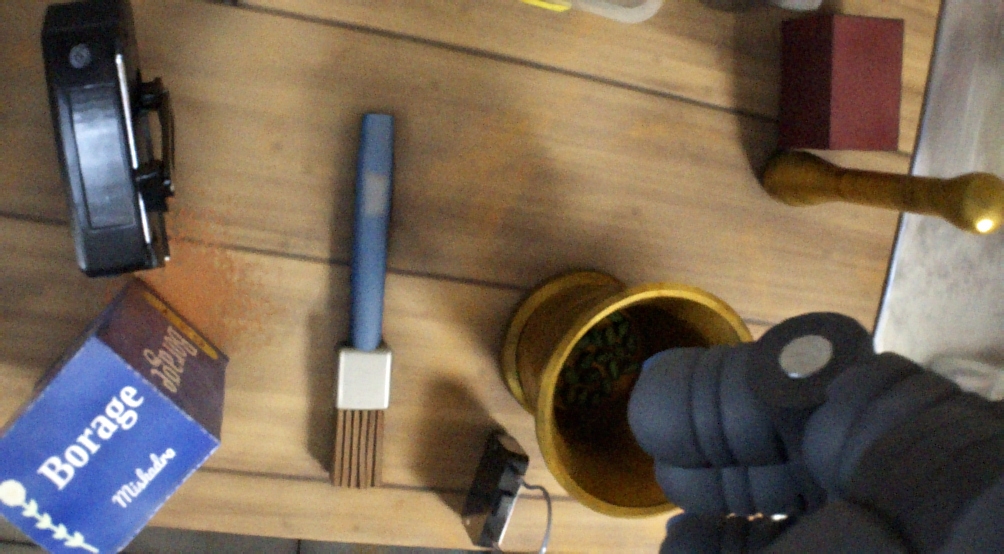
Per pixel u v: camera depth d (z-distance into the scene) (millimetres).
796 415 124
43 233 417
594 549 527
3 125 403
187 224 433
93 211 364
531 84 467
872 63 461
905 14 520
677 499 161
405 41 447
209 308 444
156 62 417
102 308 430
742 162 507
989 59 543
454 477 495
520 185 475
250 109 433
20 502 312
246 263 445
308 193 447
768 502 153
